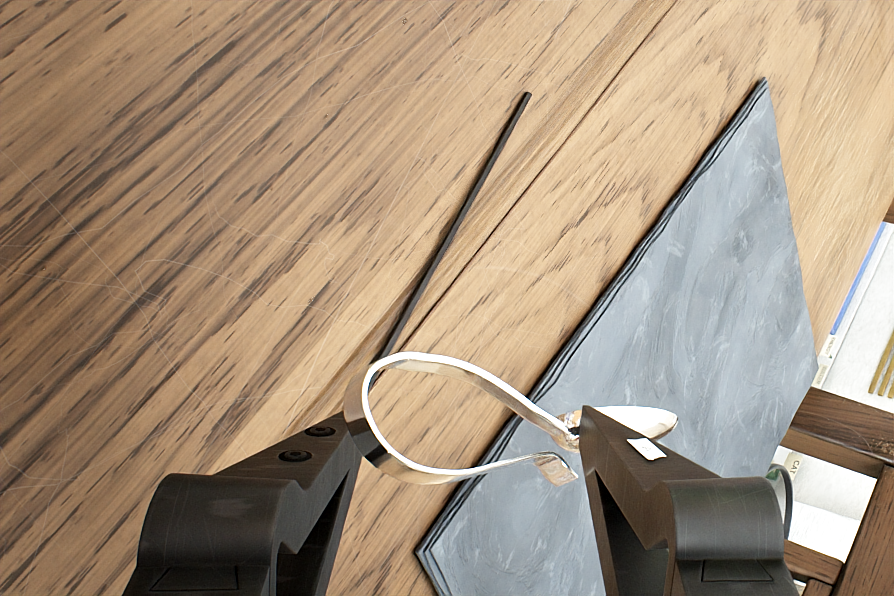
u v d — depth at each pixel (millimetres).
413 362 227
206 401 276
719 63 503
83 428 247
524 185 384
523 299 392
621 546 222
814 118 619
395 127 323
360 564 335
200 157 265
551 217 401
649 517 195
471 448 377
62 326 240
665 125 466
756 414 588
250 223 280
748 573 178
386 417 337
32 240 231
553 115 393
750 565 181
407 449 348
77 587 251
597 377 435
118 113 245
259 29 275
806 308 634
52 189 234
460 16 341
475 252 365
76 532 249
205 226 269
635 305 454
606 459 227
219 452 282
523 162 381
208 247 270
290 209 292
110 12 240
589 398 432
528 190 385
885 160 744
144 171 252
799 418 701
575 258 419
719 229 516
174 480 169
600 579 460
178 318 265
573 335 422
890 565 627
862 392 2311
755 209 550
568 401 418
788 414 632
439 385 358
